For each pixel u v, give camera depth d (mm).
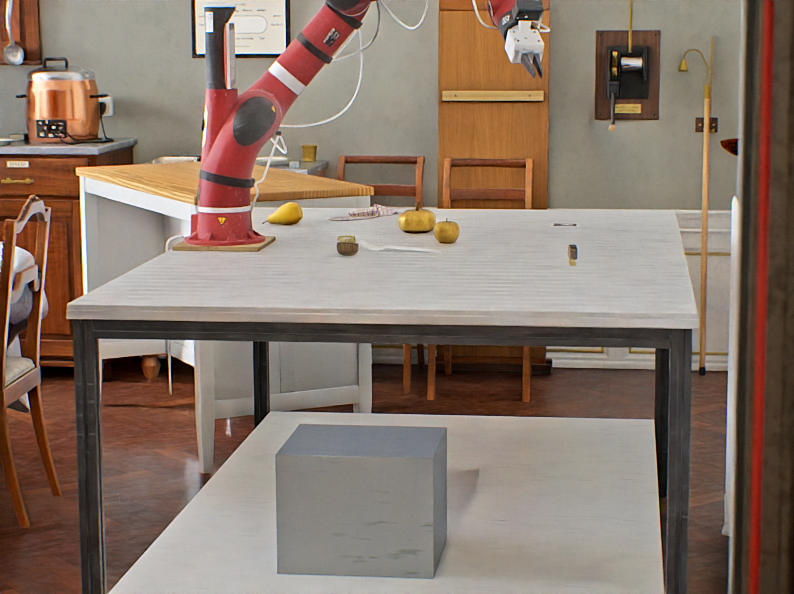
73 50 7767
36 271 5466
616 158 7515
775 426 2388
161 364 7770
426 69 7568
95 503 3895
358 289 4005
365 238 4902
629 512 4590
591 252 4590
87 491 3904
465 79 7481
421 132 7612
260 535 4407
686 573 3761
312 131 7676
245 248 4640
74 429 6572
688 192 7495
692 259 7531
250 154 4664
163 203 6058
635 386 7265
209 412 5889
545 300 3840
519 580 4050
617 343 3706
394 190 7534
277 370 5984
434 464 4049
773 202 2344
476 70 7471
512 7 4654
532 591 3973
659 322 3679
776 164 2336
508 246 4715
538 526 4471
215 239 4685
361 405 6136
